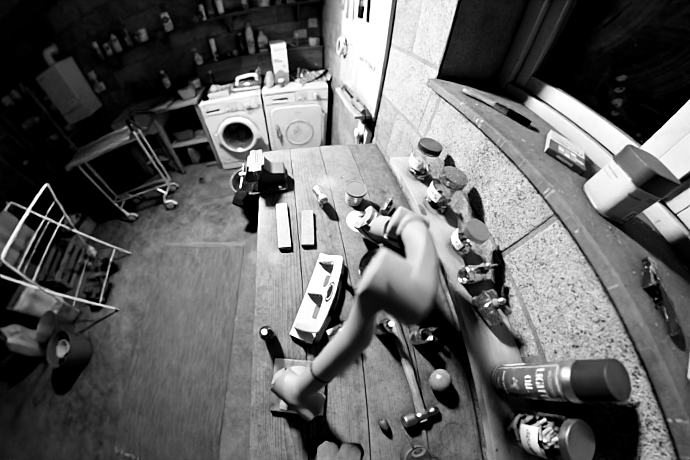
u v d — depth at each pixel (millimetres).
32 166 2220
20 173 2048
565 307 178
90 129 2478
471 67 406
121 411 1083
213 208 2100
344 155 955
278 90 1647
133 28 1535
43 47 1463
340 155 959
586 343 133
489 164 342
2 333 1134
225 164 2359
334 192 828
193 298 1558
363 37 808
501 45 331
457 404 346
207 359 1274
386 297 185
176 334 1399
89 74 1825
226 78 1938
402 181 571
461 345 429
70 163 1539
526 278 261
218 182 2316
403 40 550
